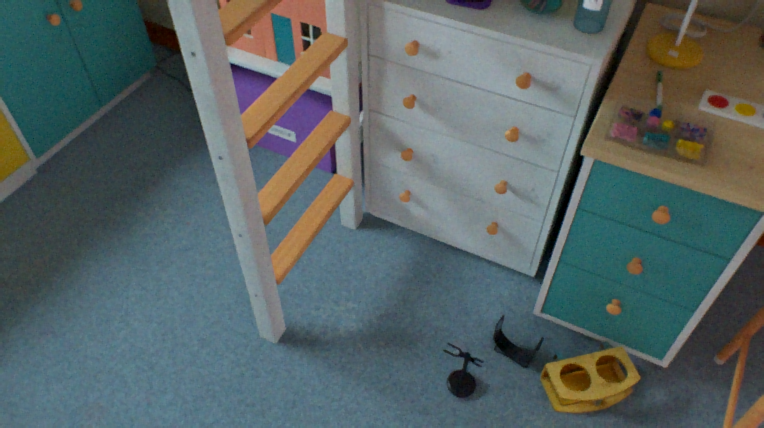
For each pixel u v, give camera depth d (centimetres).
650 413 164.6
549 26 137.7
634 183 131.7
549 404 165.8
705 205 127.5
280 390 167.6
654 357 167.0
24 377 169.8
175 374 170.4
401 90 160.4
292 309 184.0
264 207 146.1
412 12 142.7
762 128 131.4
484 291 188.7
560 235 151.6
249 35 192.4
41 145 212.6
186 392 167.1
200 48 104.5
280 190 149.6
